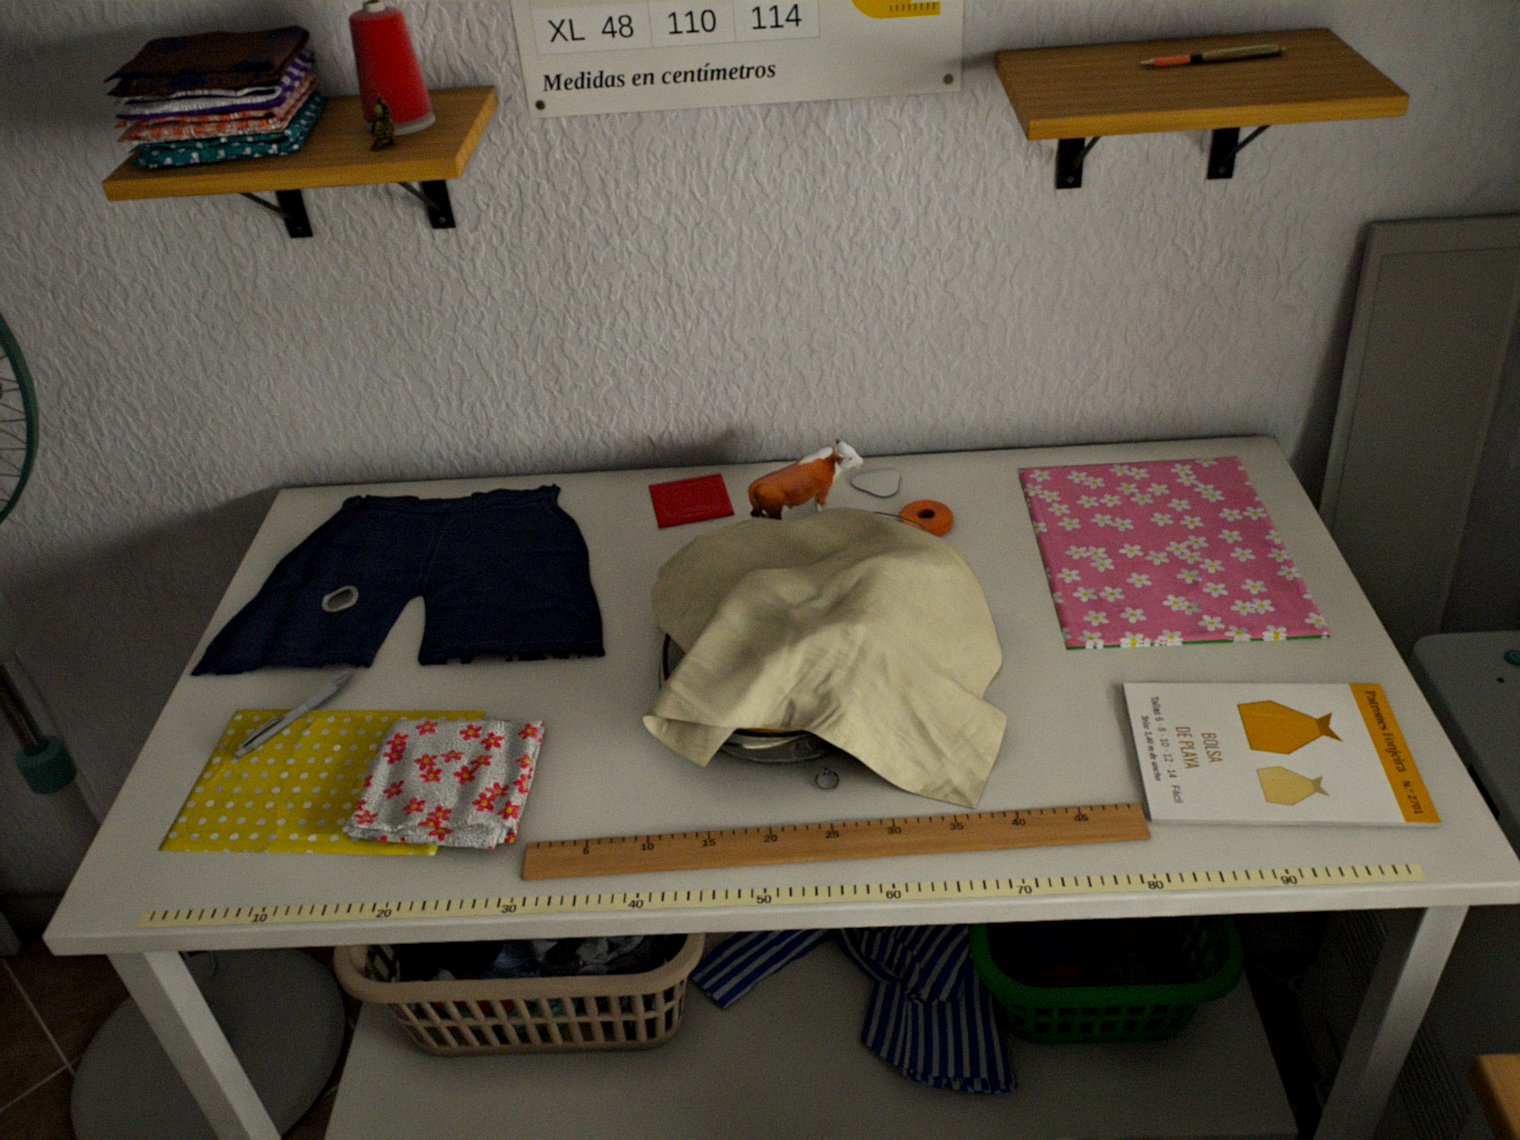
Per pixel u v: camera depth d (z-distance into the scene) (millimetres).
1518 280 1346
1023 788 1082
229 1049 1217
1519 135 1280
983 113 1272
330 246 1363
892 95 1261
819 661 1083
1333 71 1120
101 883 1071
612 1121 1497
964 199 1325
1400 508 1482
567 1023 1506
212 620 1342
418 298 1398
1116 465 1436
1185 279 1376
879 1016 1575
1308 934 1769
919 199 1326
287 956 1953
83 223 1351
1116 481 1413
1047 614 1256
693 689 1085
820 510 1401
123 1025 1873
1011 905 994
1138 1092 1480
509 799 1083
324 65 1251
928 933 1579
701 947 1447
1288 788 1055
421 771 1121
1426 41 1227
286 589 1363
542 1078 1547
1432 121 1272
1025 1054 1527
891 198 1325
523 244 1360
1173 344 1423
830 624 1081
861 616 1094
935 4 1210
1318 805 1039
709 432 1497
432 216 1338
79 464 1533
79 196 1333
